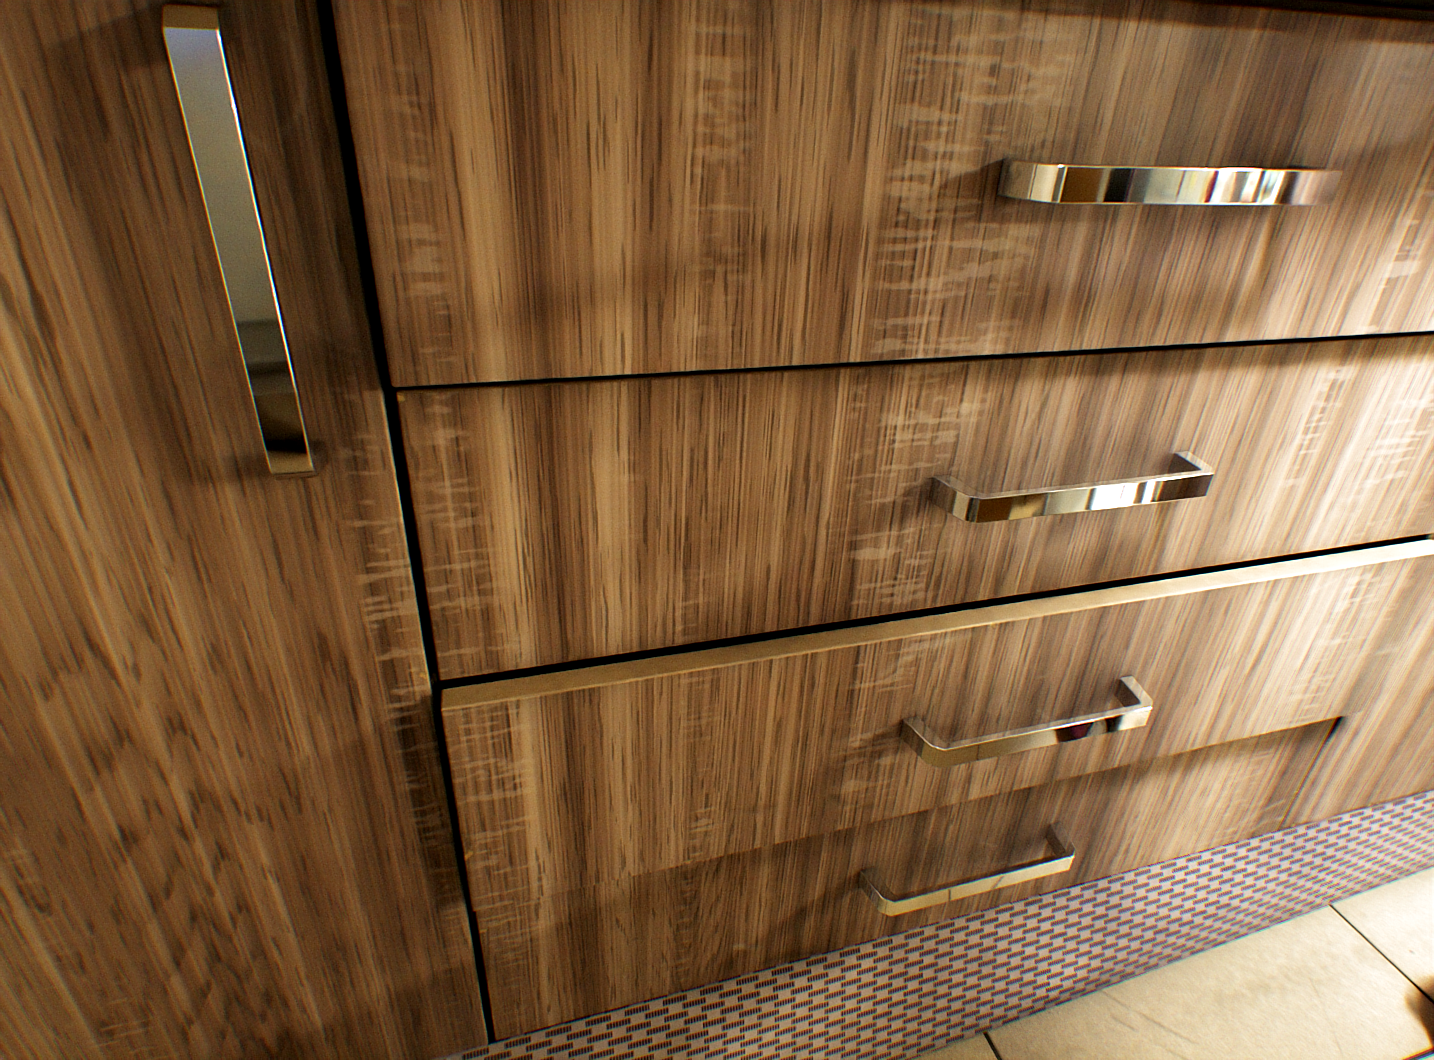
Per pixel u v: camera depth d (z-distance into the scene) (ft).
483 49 0.983
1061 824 2.204
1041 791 2.122
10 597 1.154
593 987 1.962
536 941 1.824
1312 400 1.730
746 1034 2.156
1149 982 2.617
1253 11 1.245
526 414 1.246
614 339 1.197
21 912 1.402
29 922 1.416
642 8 1.011
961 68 1.158
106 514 1.139
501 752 1.470
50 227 0.970
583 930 1.853
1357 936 2.791
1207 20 1.231
